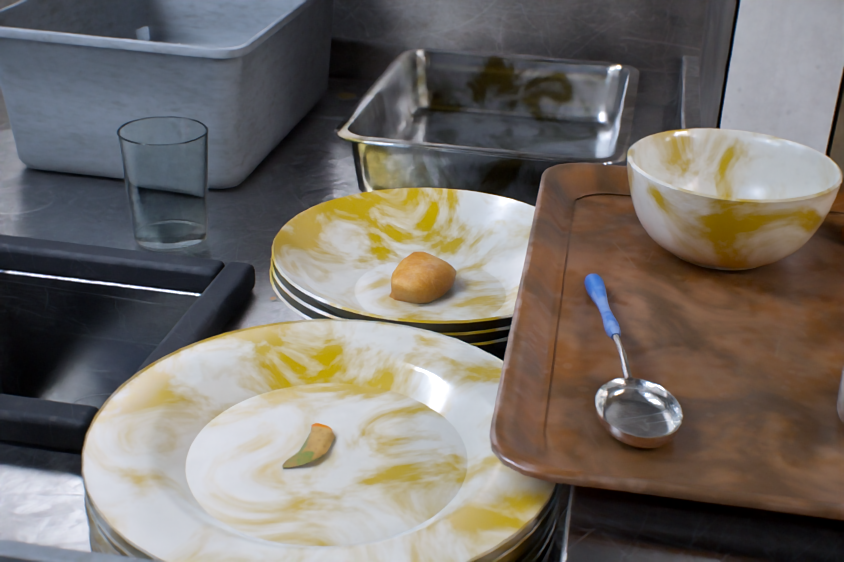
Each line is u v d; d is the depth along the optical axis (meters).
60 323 0.931
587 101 1.291
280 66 1.144
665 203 0.728
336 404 0.643
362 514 0.556
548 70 1.288
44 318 0.932
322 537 0.540
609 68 1.275
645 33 1.332
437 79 1.314
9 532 0.637
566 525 0.525
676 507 0.538
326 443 0.602
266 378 0.655
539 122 1.293
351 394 0.653
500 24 1.360
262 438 0.611
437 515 0.554
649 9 1.320
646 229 0.767
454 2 1.360
